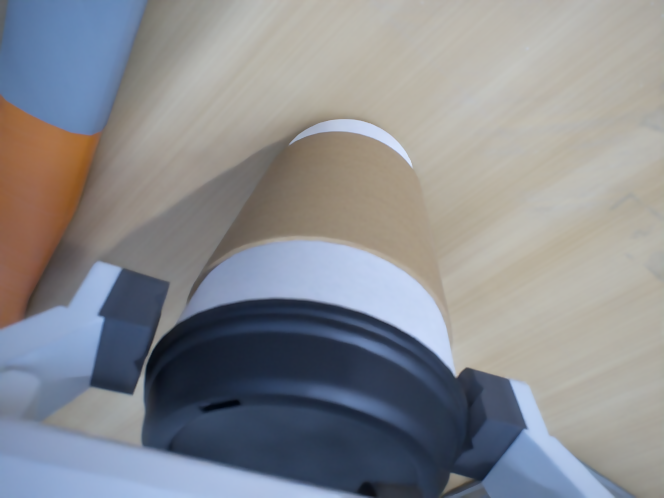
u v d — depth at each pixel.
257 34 0.168
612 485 0.284
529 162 0.184
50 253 0.217
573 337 0.230
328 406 0.094
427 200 0.197
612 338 0.228
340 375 0.095
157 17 0.168
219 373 0.096
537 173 0.186
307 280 0.107
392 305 0.109
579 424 0.264
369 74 0.172
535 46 0.161
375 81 0.173
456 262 0.213
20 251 0.211
